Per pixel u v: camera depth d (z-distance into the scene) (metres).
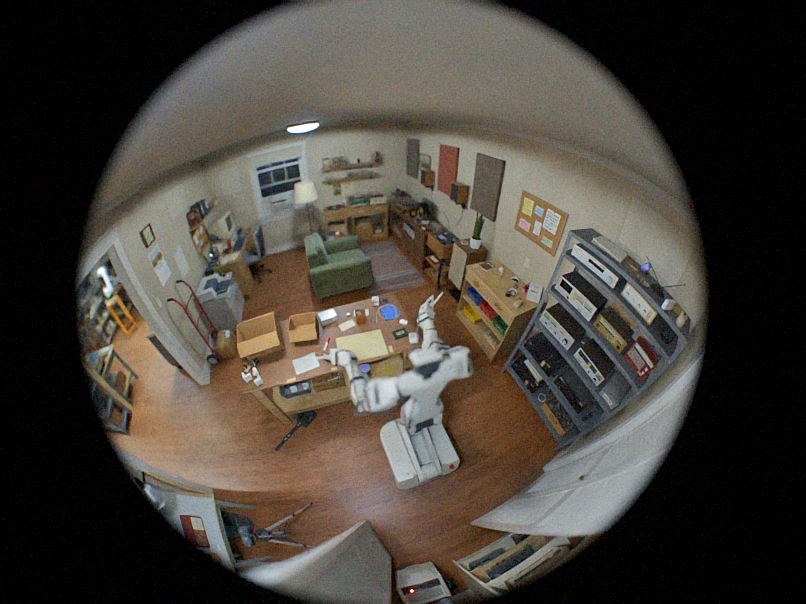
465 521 1.314
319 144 3.517
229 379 2.354
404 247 4.579
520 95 0.340
